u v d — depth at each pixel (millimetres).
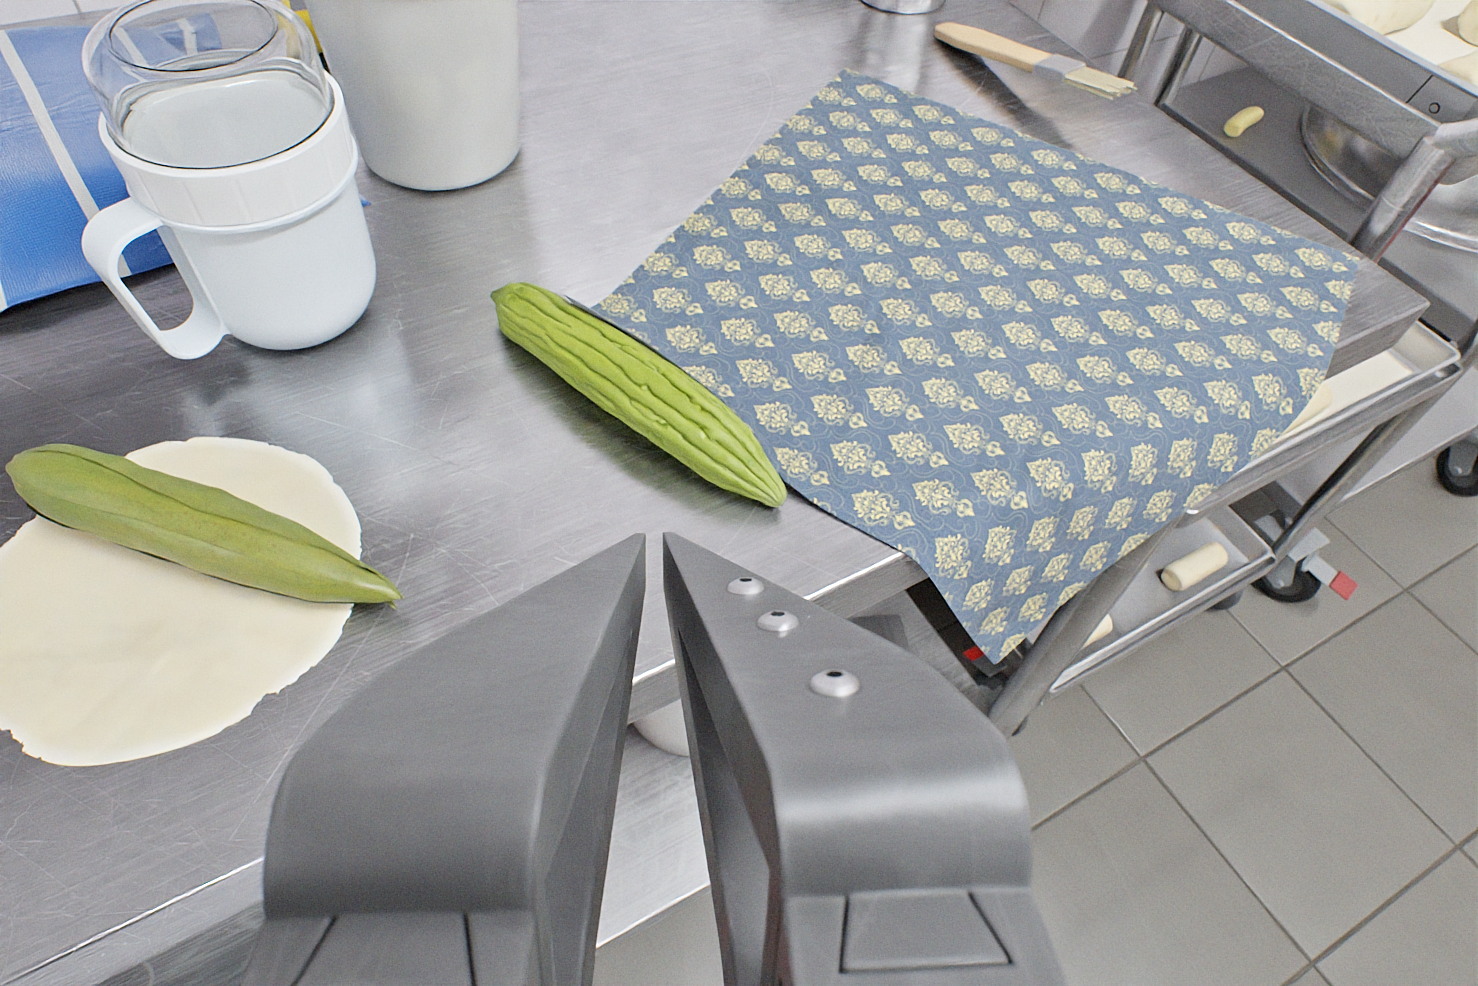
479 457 460
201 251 426
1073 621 904
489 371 494
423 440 464
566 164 606
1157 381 520
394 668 88
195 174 389
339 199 441
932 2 753
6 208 495
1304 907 1223
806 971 66
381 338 503
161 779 358
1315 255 600
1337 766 1343
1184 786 1310
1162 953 1177
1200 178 645
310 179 415
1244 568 1304
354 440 461
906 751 74
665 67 684
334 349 496
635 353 456
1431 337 1037
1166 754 1337
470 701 82
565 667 90
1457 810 1316
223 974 445
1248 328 553
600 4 733
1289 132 1315
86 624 393
